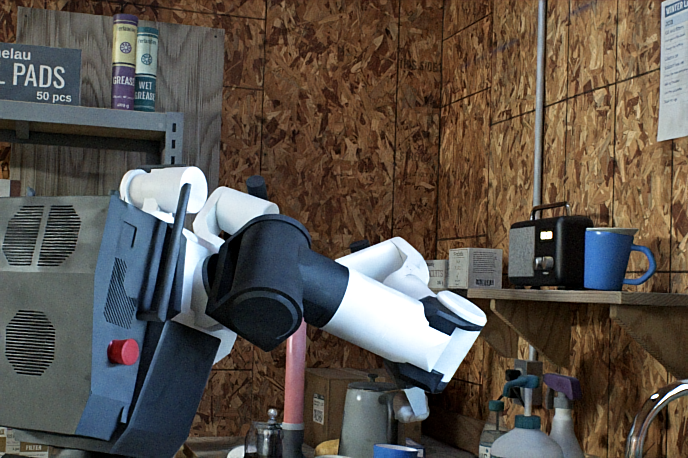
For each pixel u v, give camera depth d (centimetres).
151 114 227.0
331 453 234.4
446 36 303.9
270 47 290.4
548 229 207.7
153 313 123.8
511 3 262.7
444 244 298.0
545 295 193.5
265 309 122.3
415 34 304.1
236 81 287.2
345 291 128.9
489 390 264.7
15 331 123.7
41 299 121.9
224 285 127.9
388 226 299.6
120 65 232.4
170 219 142.9
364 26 299.2
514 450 169.5
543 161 242.4
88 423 119.9
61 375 120.0
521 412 247.2
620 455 205.6
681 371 179.0
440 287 262.5
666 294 171.7
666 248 194.0
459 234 288.0
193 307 129.7
